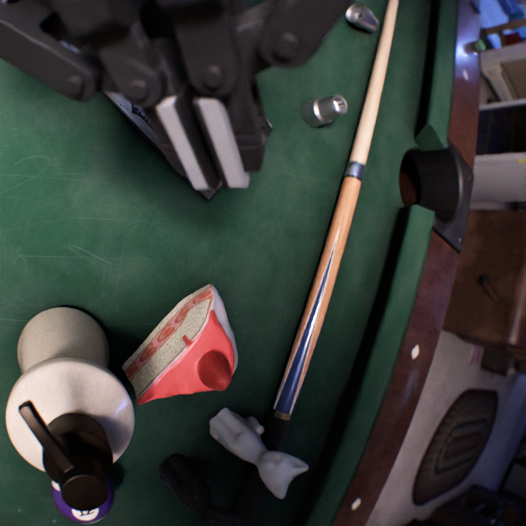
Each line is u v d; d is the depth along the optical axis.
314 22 0.057
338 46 0.368
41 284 0.230
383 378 0.412
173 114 0.084
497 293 1.675
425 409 2.177
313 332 0.357
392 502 2.177
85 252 0.247
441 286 0.471
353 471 0.408
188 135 0.090
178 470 0.287
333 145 0.377
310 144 0.358
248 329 0.340
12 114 0.200
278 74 0.325
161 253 0.283
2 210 0.207
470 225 1.932
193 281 0.302
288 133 0.341
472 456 3.194
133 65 0.069
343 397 0.436
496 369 2.580
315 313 0.358
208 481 0.288
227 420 0.318
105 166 0.248
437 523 2.682
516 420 4.499
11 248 0.214
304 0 0.053
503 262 1.690
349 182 0.373
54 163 0.225
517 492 4.808
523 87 2.245
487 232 1.821
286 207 0.349
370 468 0.431
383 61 0.390
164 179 0.276
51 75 0.071
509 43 2.262
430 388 2.166
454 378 2.402
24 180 0.214
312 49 0.063
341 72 0.374
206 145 0.102
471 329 1.749
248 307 0.337
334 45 0.364
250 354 0.344
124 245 0.264
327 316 0.399
